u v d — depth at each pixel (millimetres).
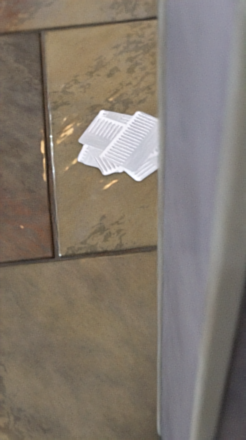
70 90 923
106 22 1003
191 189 255
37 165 848
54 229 794
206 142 211
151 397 668
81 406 666
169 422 508
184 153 264
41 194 821
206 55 195
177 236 319
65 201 814
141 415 658
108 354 697
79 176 834
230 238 194
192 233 266
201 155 223
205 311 239
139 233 783
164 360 490
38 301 736
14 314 728
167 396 499
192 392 328
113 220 794
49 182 836
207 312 234
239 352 258
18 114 902
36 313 728
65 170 841
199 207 240
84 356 697
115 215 798
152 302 730
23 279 753
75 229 790
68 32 994
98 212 802
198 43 206
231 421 314
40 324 720
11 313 729
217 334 240
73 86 927
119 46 970
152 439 645
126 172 834
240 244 197
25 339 711
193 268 274
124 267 757
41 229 792
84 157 849
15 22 1009
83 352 699
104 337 708
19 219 801
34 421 660
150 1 1024
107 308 728
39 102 913
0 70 953
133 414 659
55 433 653
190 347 316
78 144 865
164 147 332
